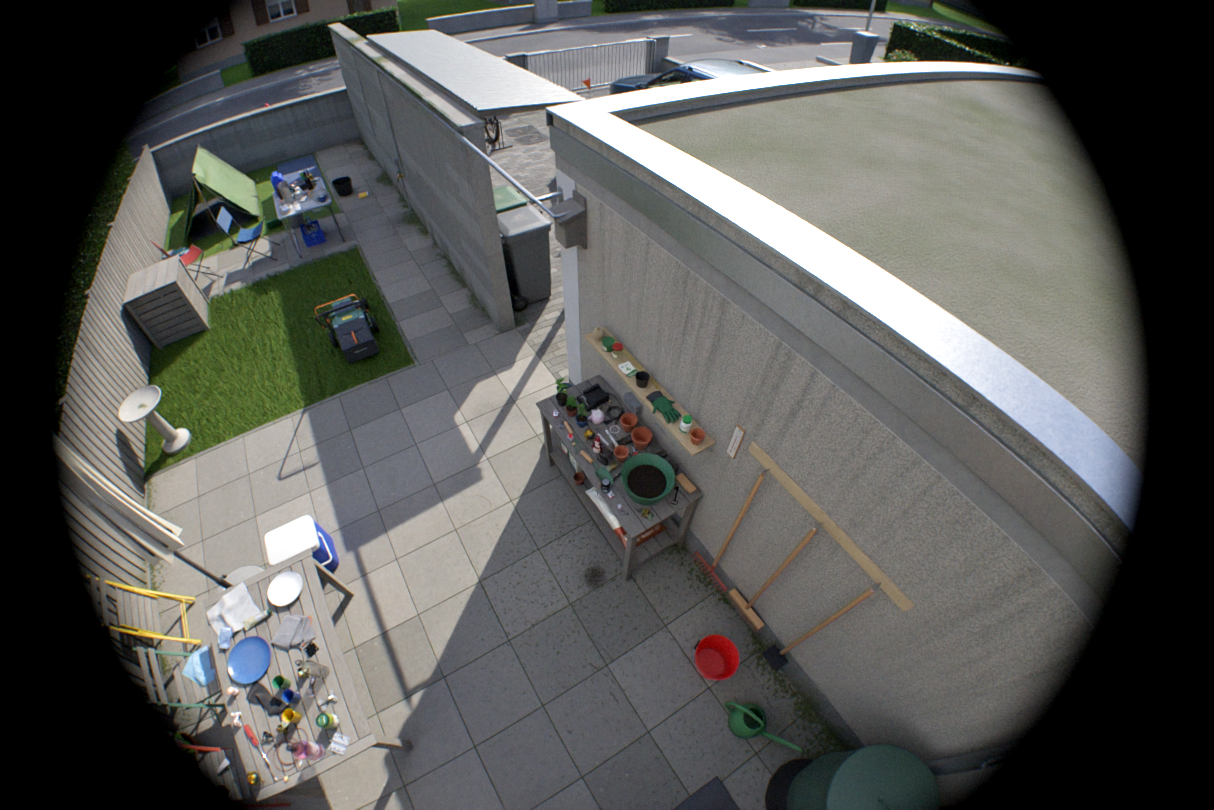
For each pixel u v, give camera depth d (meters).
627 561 3.266
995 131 3.126
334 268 6.192
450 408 4.630
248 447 4.292
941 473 1.507
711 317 2.256
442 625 3.321
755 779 2.704
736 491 2.722
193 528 3.726
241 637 2.528
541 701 3.016
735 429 2.450
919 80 3.928
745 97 3.116
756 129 2.751
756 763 2.764
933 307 1.507
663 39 11.203
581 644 3.258
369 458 4.242
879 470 1.745
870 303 1.510
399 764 2.732
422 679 3.079
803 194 2.195
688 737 2.875
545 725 2.920
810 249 1.711
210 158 7.307
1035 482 1.206
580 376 4.207
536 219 4.996
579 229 2.932
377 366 4.951
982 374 1.307
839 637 2.397
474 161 3.880
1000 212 2.201
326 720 2.180
